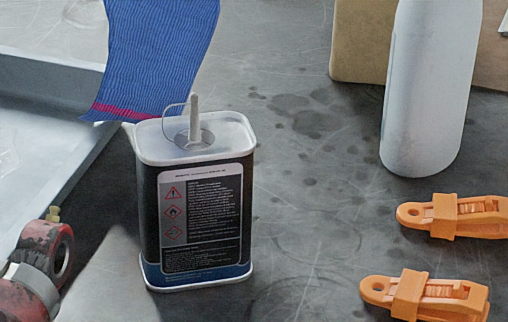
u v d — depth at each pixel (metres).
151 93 0.785
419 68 0.753
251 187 0.673
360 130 0.864
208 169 0.650
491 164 0.830
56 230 0.626
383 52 0.904
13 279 0.586
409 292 0.679
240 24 1.007
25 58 0.868
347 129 0.865
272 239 0.749
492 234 0.747
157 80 0.784
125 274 0.715
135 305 0.691
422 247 0.746
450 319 0.676
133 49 0.764
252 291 0.704
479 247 0.747
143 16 0.758
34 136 0.839
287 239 0.749
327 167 0.821
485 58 0.958
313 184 0.803
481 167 0.826
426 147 0.793
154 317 0.682
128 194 0.787
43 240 0.621
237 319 0.683
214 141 0.660
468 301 0.667
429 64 0.750
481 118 0.883
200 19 0.780
